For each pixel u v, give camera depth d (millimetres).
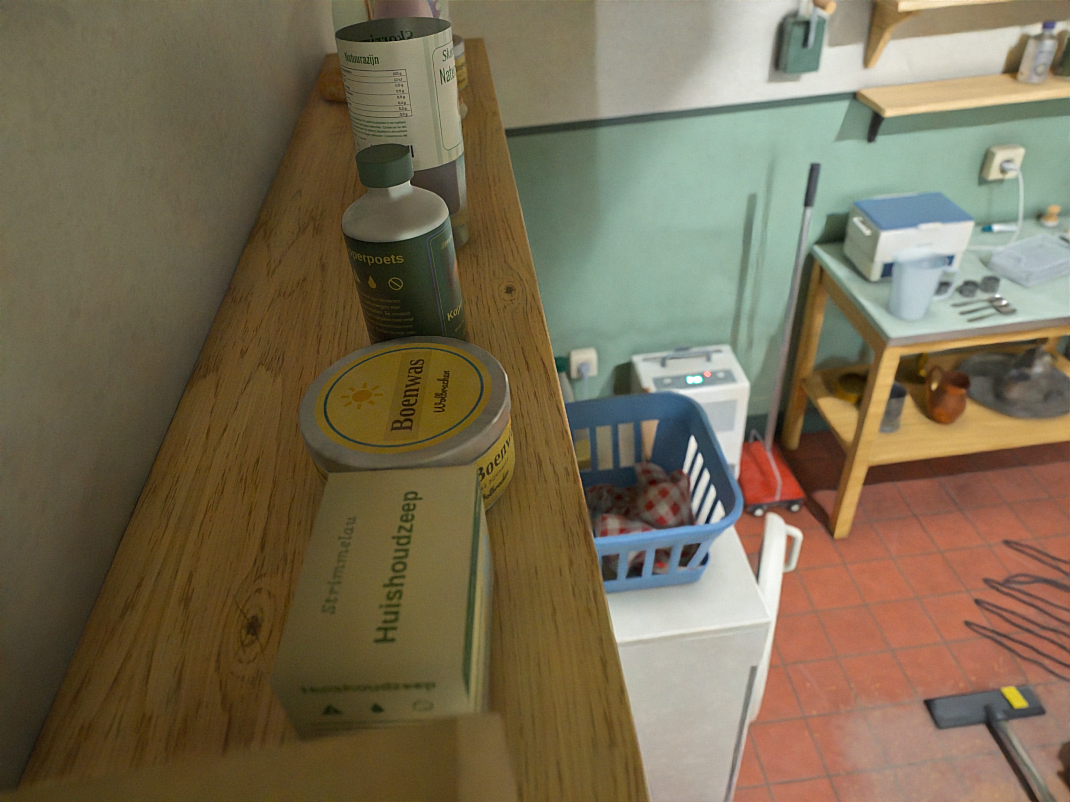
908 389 2400
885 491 2496
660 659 1216
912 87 1947
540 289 2255
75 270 375
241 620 341
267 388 479
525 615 332
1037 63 1870
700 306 2352
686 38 1854
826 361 2543
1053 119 2084
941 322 1883
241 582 358
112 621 346
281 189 734
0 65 335
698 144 2025
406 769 152
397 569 271
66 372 357
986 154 2129
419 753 154
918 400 2355
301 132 861
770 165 2084
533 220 2114
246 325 541
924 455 2179
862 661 2030
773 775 1817
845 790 1778
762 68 1918
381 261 419
